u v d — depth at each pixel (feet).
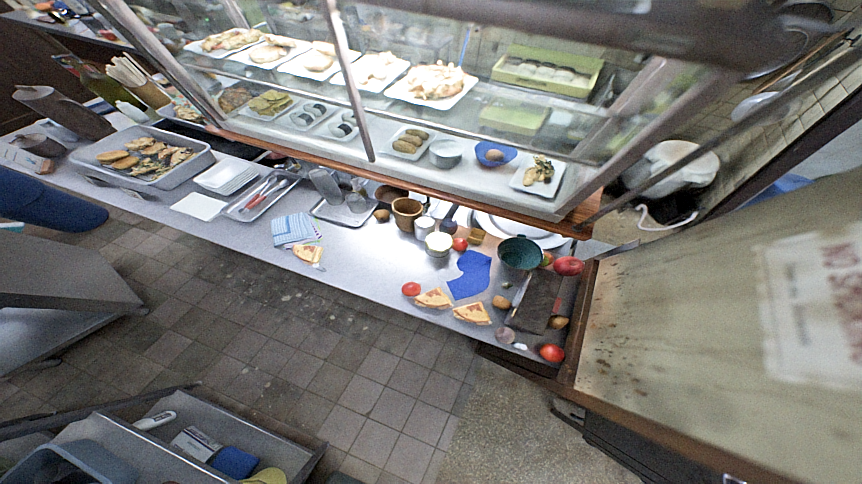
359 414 4.266
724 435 0.944
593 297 2.192
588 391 1.681
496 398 4.456
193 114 3.519
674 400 1.166
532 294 2.172
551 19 0.933
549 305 2.125
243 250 2.536
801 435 0.780
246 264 5.655
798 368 0.851
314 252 2.444
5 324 4.282
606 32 0.913
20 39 7.106
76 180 2.946
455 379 4.598
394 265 2.509
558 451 4.094
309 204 2.883
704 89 0.977
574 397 1.702
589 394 1.660
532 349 2.135
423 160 2.380
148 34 1.784
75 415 2.778
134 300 4.591
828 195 1.032
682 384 1.170
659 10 0.927
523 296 2.159
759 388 0.922
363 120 1.889
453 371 4.660
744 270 1.179
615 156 1.438
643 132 1.257
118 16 1.693
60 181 2.929
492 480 3.877
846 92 3.402
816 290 0.911
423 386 4.520
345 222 2.740
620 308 1.811
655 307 1.535
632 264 1.942
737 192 4.984
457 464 3.962
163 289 5.281
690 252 1.508
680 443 1.015
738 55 0.852
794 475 0.754
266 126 2.567
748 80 4.762
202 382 4.423
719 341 1.121
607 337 1.780
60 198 5.326
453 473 3.904
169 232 6.025
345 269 2.466
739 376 0.993
